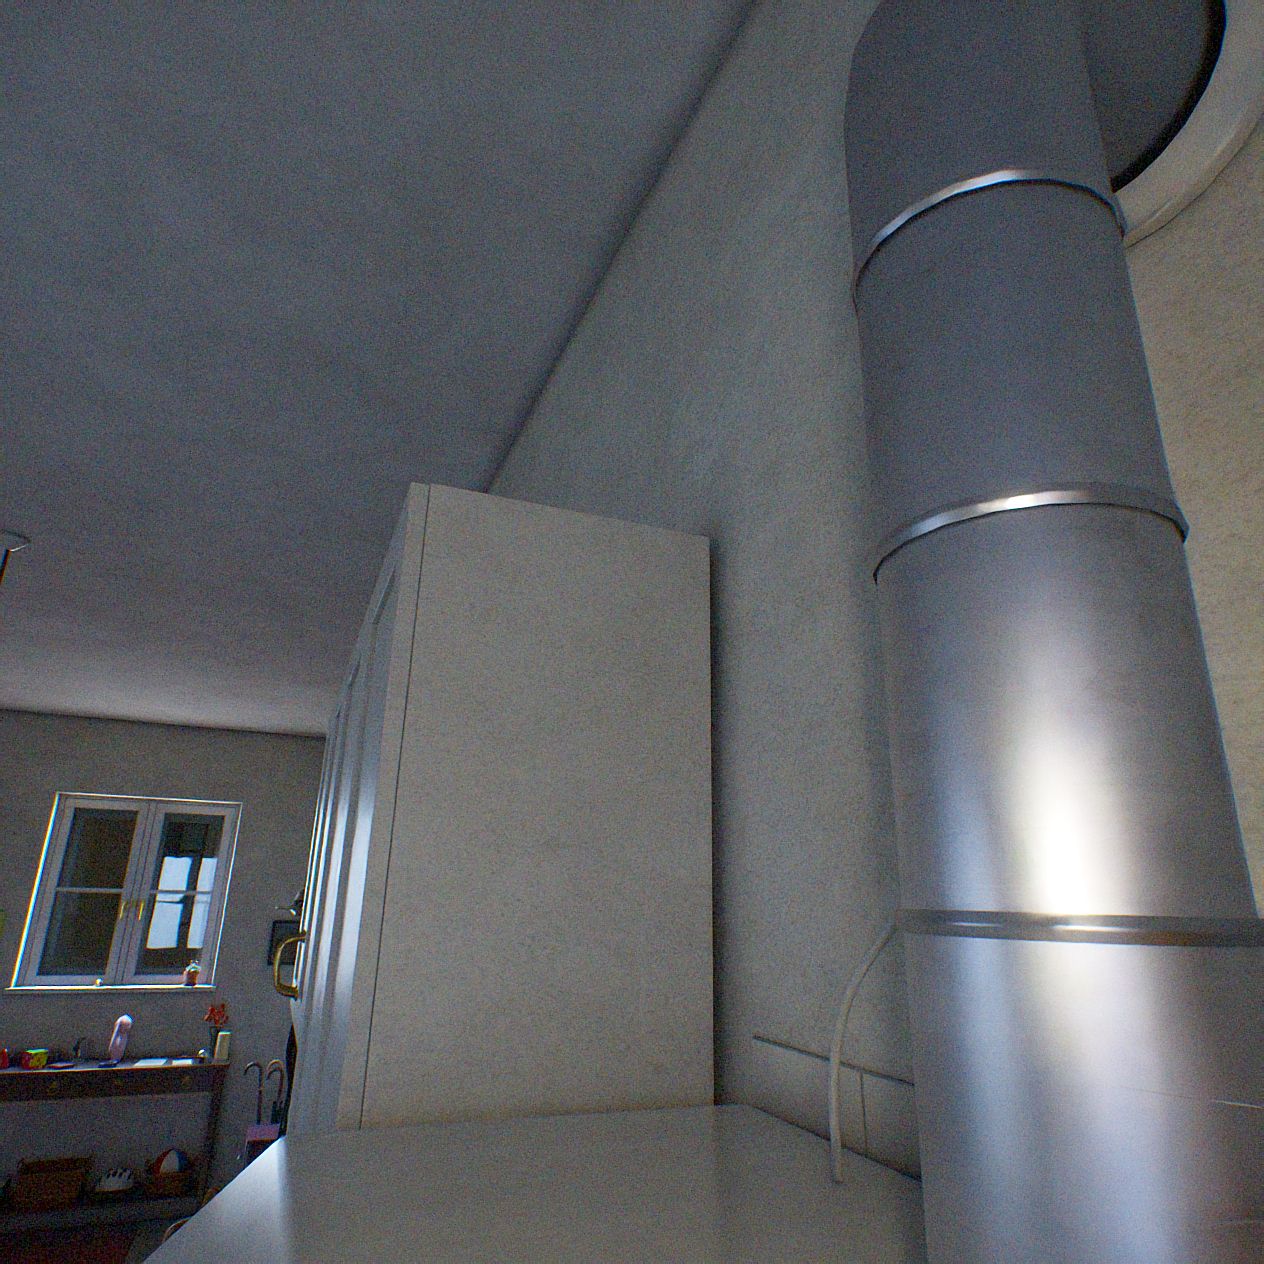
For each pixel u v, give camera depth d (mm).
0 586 3164
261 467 2217
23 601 3326
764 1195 477
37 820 5335
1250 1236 219
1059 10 367
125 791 5560
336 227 1408
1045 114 340
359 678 1110
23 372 1832
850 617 673
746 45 1039
